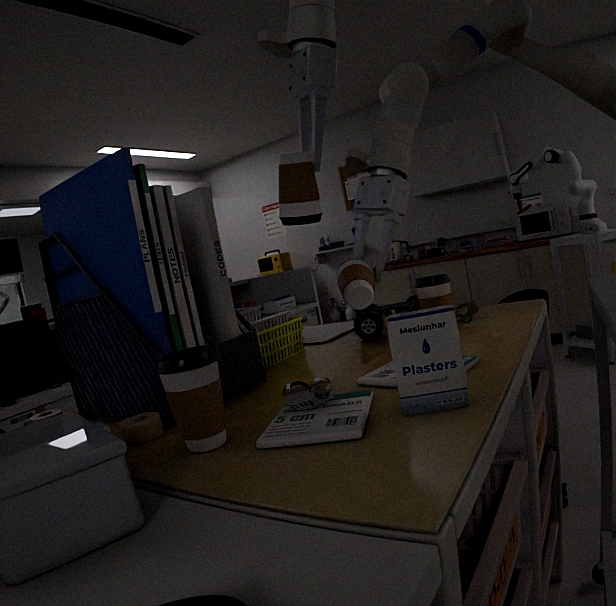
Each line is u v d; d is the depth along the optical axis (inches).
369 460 14.97
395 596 8.54
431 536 10.39
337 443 16.97
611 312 25.36
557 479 38.39
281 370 31.31
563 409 93.42
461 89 161.89
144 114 141.77
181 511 14.01
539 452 31.80
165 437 21.39
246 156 220.42
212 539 12.06
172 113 147.23
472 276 152.61
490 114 147.64
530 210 143.63
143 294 23.00
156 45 100.00
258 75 132.09
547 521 35.16
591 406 90.80
